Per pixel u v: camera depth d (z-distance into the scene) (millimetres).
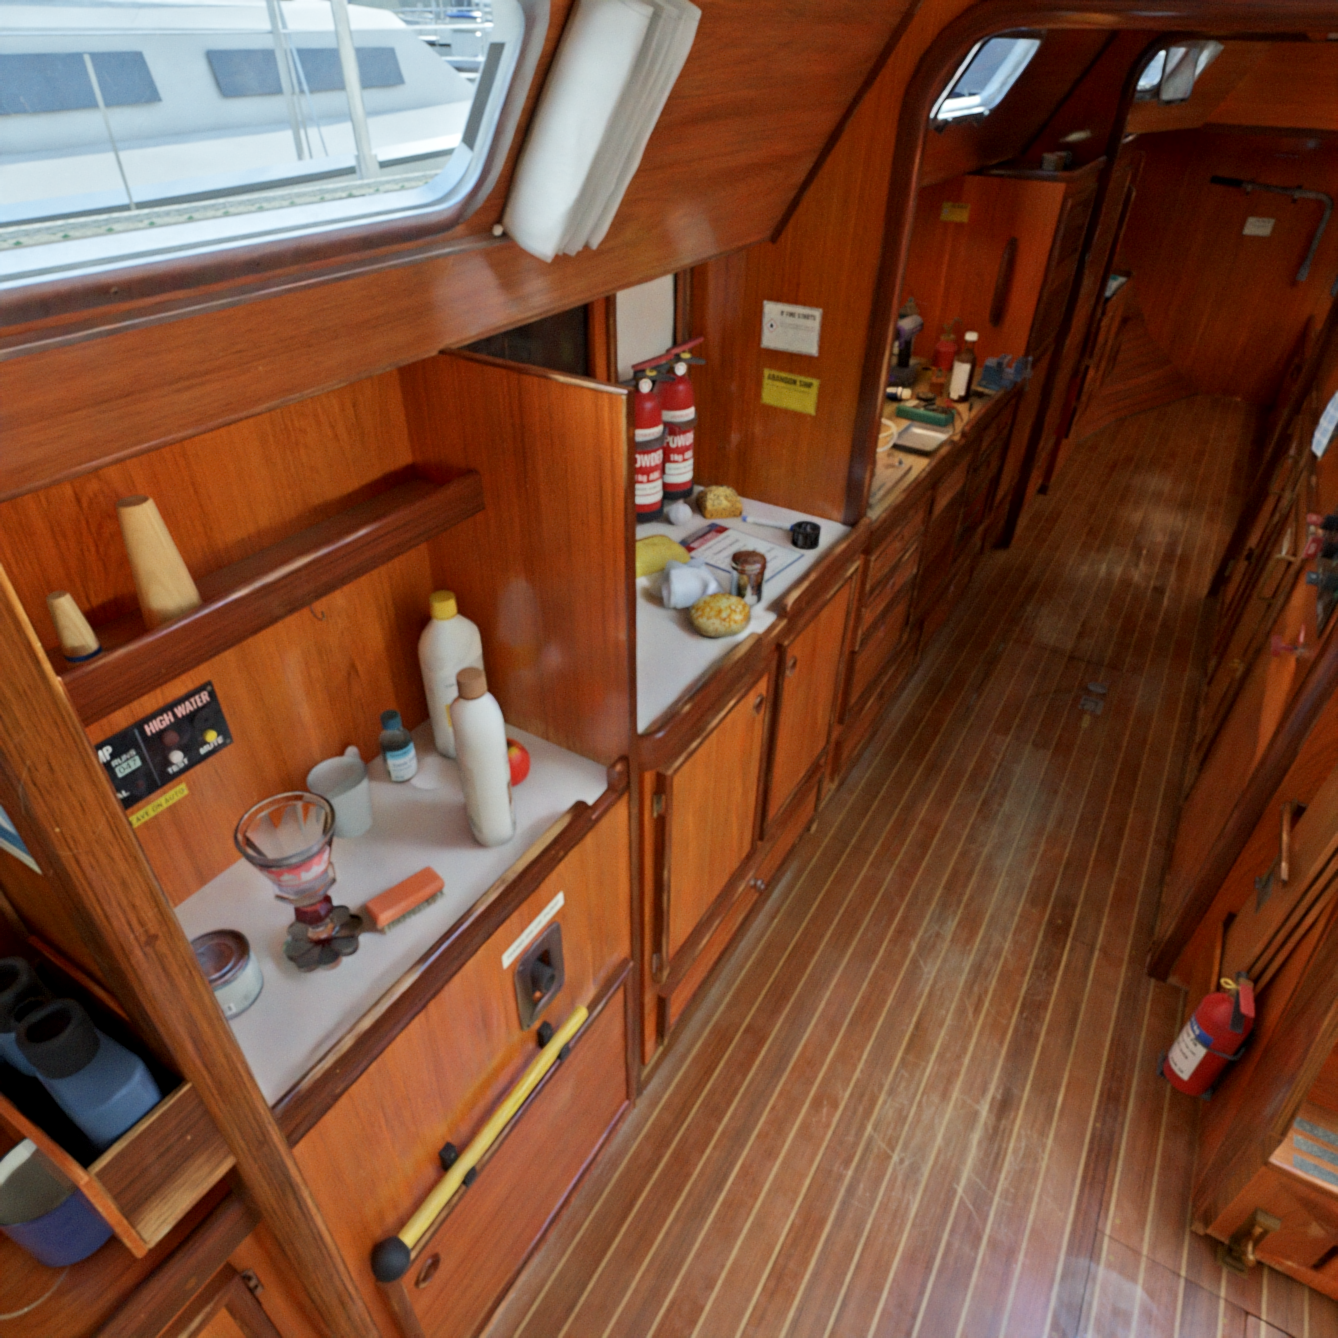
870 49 1343
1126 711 2810
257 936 1002
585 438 966
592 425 952
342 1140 897
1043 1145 1697
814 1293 1489
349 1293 928
